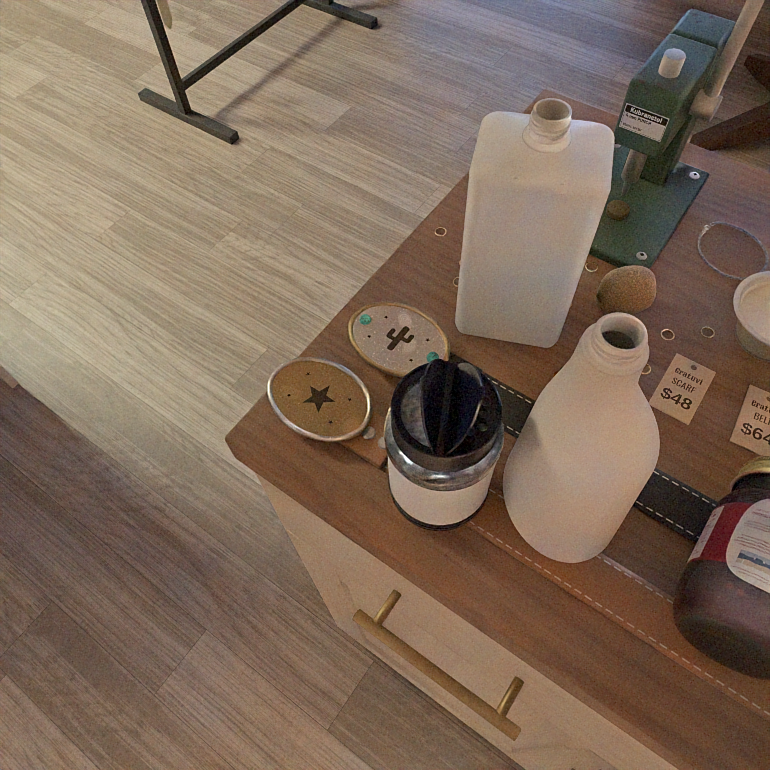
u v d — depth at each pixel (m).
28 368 1.658
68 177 2.031
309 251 1.828
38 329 1.722
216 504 1.447
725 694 0.414
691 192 0.631
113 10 2.532
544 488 0.388
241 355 1.653
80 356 1.671
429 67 2.255
